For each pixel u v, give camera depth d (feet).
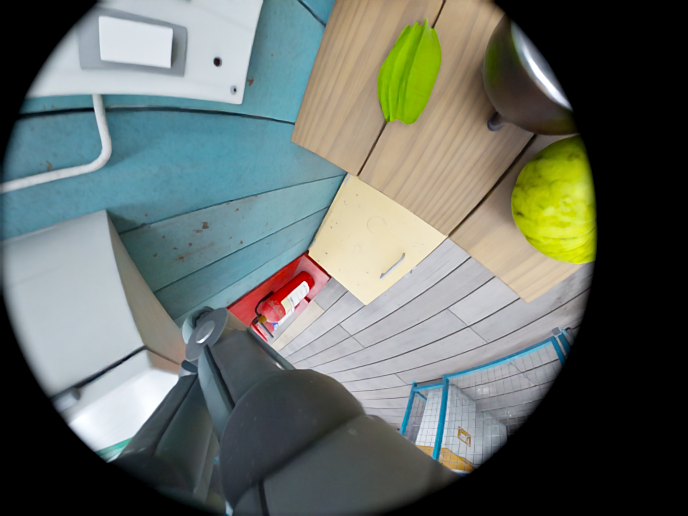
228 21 0.273
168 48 0.223
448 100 0.418
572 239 0.185
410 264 1.646
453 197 0.510
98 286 0.276
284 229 1.616
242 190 0.883
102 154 0.322
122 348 0.224
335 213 2.064
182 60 0.270
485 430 2.223
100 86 0.199
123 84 0.227
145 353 0.236
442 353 3.239
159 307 0.744
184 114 0.458
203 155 0.600
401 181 0.614
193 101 0.455
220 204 0.831
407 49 0.386
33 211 0.258
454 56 0.352
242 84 0.408
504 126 0.341
